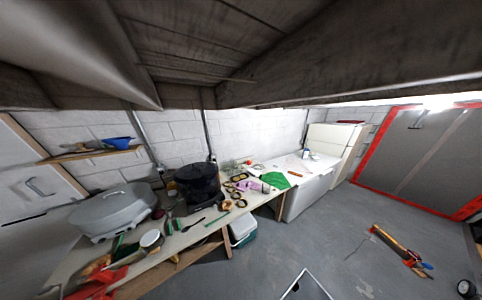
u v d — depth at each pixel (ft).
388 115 4.562
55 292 1.261
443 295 2.447
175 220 2.086
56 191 1.982
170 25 0.877
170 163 3.020
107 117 2.098
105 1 0.613
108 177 2.444
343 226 3.980
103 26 0.449
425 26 0.514
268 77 1.334
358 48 0.697
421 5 0.508
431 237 3.552
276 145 5.228
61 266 1.483
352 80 0.757
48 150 1.890
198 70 1.770
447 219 4.106
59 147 1.938
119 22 0.815
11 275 2.091
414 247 3.310
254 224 3.315
